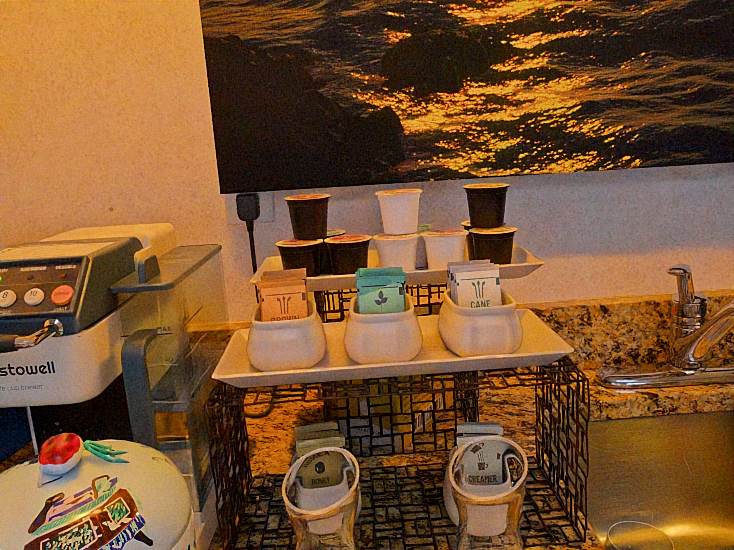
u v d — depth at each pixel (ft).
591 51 2.654
